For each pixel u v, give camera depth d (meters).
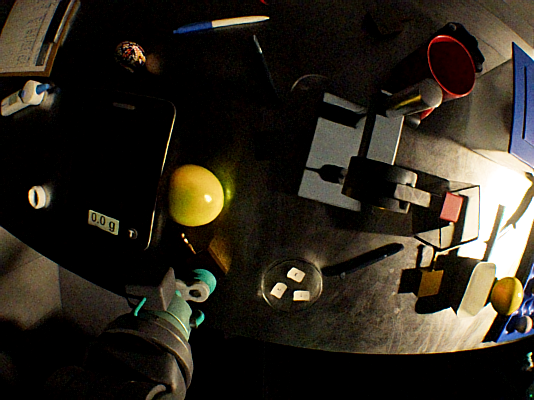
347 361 1.386
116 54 0.290
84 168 0.327
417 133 0.346
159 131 0.324
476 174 0.353
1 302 0.695
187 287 0.235
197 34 0.328
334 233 0.359
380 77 0.337
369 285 0.368
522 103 0.218
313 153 0.325
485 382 1.500
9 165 0.341
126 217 0.335
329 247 0.361
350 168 0.212
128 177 0.330
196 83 0.336
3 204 0.349
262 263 0.362
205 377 1.391
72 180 0.329
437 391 1.465
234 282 0.365
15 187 0.346
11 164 0.341
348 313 0.373
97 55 0.326
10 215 0.351
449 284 0.372
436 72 0.321
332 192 0.331
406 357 1.398
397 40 0.331
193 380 1.395
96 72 0.330
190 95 0.337
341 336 0.378
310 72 0.336
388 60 0.334
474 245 0.366
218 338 1.354
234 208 0.354
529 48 0.258
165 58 0.331
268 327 0.373
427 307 0.376
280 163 0.348
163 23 0.324
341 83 0.338
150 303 0.159
